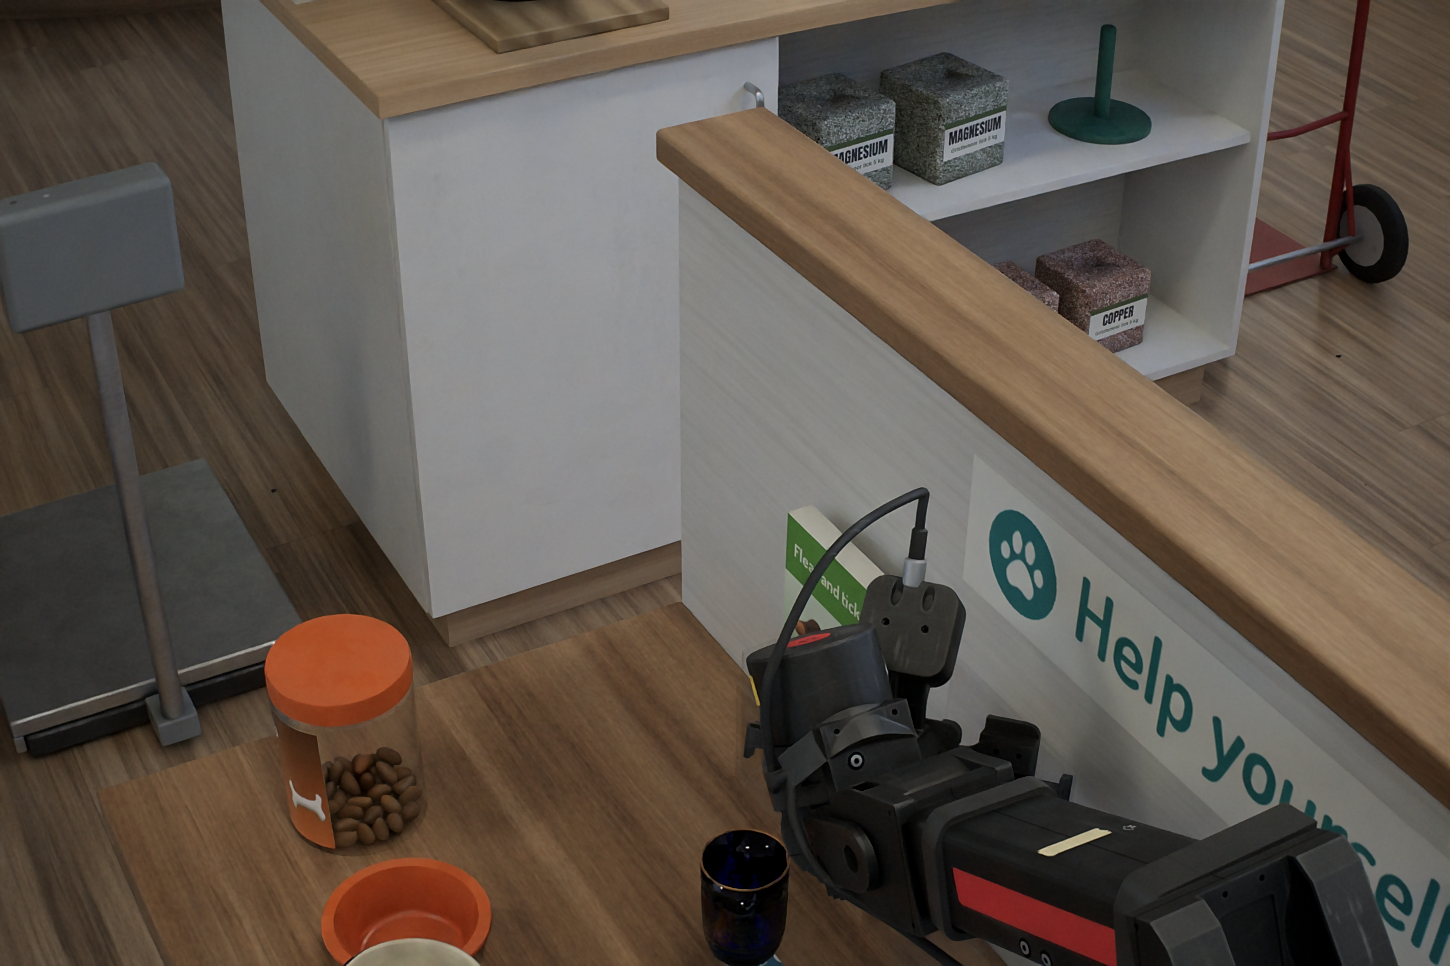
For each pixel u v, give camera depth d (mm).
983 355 1058
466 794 1331
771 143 1281
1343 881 645
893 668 962
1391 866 853
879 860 838
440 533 2714
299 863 1273
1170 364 3339
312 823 1269
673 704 1410
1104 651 1019
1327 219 3816
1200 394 3485
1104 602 1008
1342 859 649
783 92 2917
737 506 1376
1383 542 3111
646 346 2730
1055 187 3020
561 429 2729
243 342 3628
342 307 2758
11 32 5007
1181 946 620
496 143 2453
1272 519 932
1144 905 640
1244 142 3182
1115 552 988
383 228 2485
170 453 3317
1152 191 3456
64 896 2453
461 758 1361
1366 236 3780
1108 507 962
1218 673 936
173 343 3626
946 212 2935
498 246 2531
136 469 2448
